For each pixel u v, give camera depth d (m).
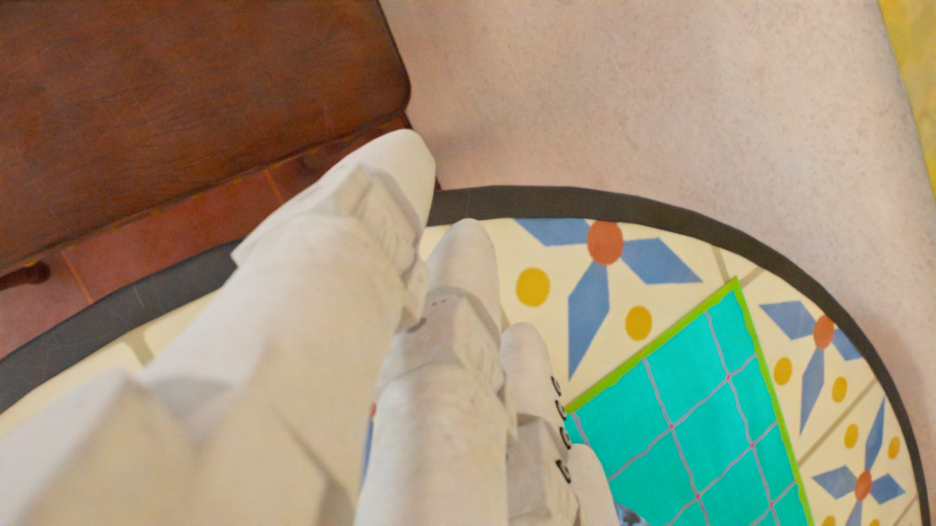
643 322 0.234
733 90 0.370
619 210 0.227
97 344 0.155
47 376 0.149
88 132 0.381
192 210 0.828
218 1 0.416
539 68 0.536
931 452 0.360
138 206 0.406
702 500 0.250
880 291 0.345
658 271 0.237
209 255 0.167
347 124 0.466
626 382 0.230
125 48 0.390
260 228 0.055
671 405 0.240
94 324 0.154
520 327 0.103
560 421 0.085
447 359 0.059
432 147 0.834
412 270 0.058
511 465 0.070
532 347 0.096
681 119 0.422
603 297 0.225
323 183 0.059
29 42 0.366
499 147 0.672
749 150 0.383
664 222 0.236
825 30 0.298
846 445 0.296
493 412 0.059
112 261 0.784
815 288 0.279
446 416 0.052
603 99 0.483
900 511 0.326
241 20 0.423
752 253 0.259
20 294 0.735
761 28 0.331
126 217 0.405
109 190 0.389
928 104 0.238
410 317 0.053
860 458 0.303
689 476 0.246
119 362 0.158
